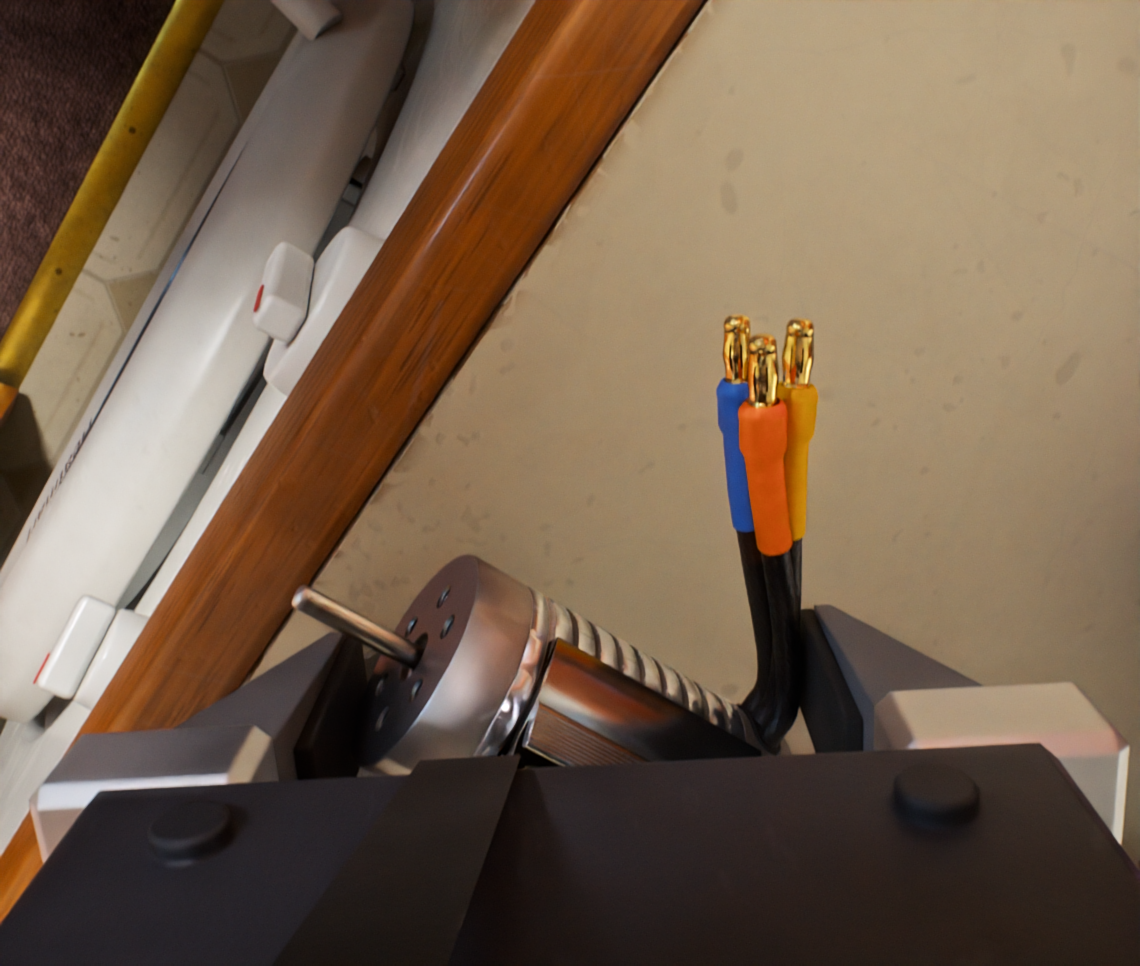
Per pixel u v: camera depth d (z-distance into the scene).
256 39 1.009
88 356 1.121
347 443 0.213
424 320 0.204
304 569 0.225
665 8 0.185
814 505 0.234
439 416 0.213
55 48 0.992
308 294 0.320
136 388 0.470
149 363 0.470
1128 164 0.208
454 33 0.479
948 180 0.205
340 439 0.213
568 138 0.193
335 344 0.222
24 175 1.037
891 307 0.215
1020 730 0.103
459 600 0.136
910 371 0.222
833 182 0.203
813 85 0.194
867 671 0.125
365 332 0.206
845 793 0.089
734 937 0.074
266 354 0.786
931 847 0.082
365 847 0.073
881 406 0.225
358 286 0.231
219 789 0.096
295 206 0.479
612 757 0.131
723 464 0.226
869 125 0.199
